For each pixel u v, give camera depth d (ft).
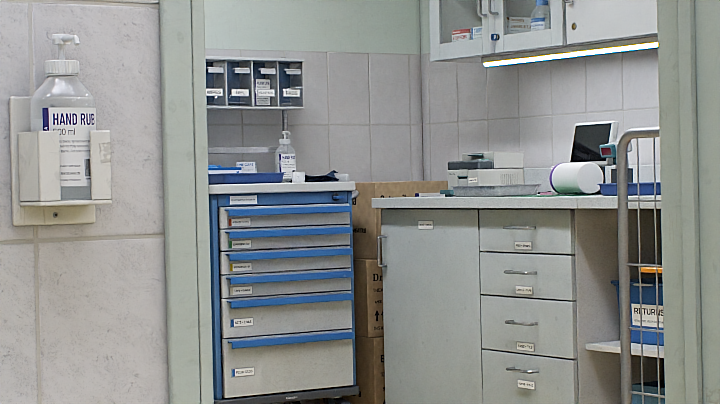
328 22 22.695
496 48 20.189
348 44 22.867
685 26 9.169
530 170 21.390
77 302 6.995
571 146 20.823
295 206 20.404
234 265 19.927
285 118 22.009
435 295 20.019
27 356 6.875
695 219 9.157
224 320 19.858
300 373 20.436
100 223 7.051
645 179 19.597
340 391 20.738
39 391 6.908
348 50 22.866
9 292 6.834
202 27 7.269
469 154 20.741
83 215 6.981
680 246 9.302
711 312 9.113
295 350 20.397
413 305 20.413
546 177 21.124
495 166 20.366
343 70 22.818
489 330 19.142
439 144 23.185
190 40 7.237
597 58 20.373
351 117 22.885
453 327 19.728
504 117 21.944
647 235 18.478
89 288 7.024
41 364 6.911
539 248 18.345
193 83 7.248
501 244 18.913
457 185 20.562
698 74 9.150
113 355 7.082
